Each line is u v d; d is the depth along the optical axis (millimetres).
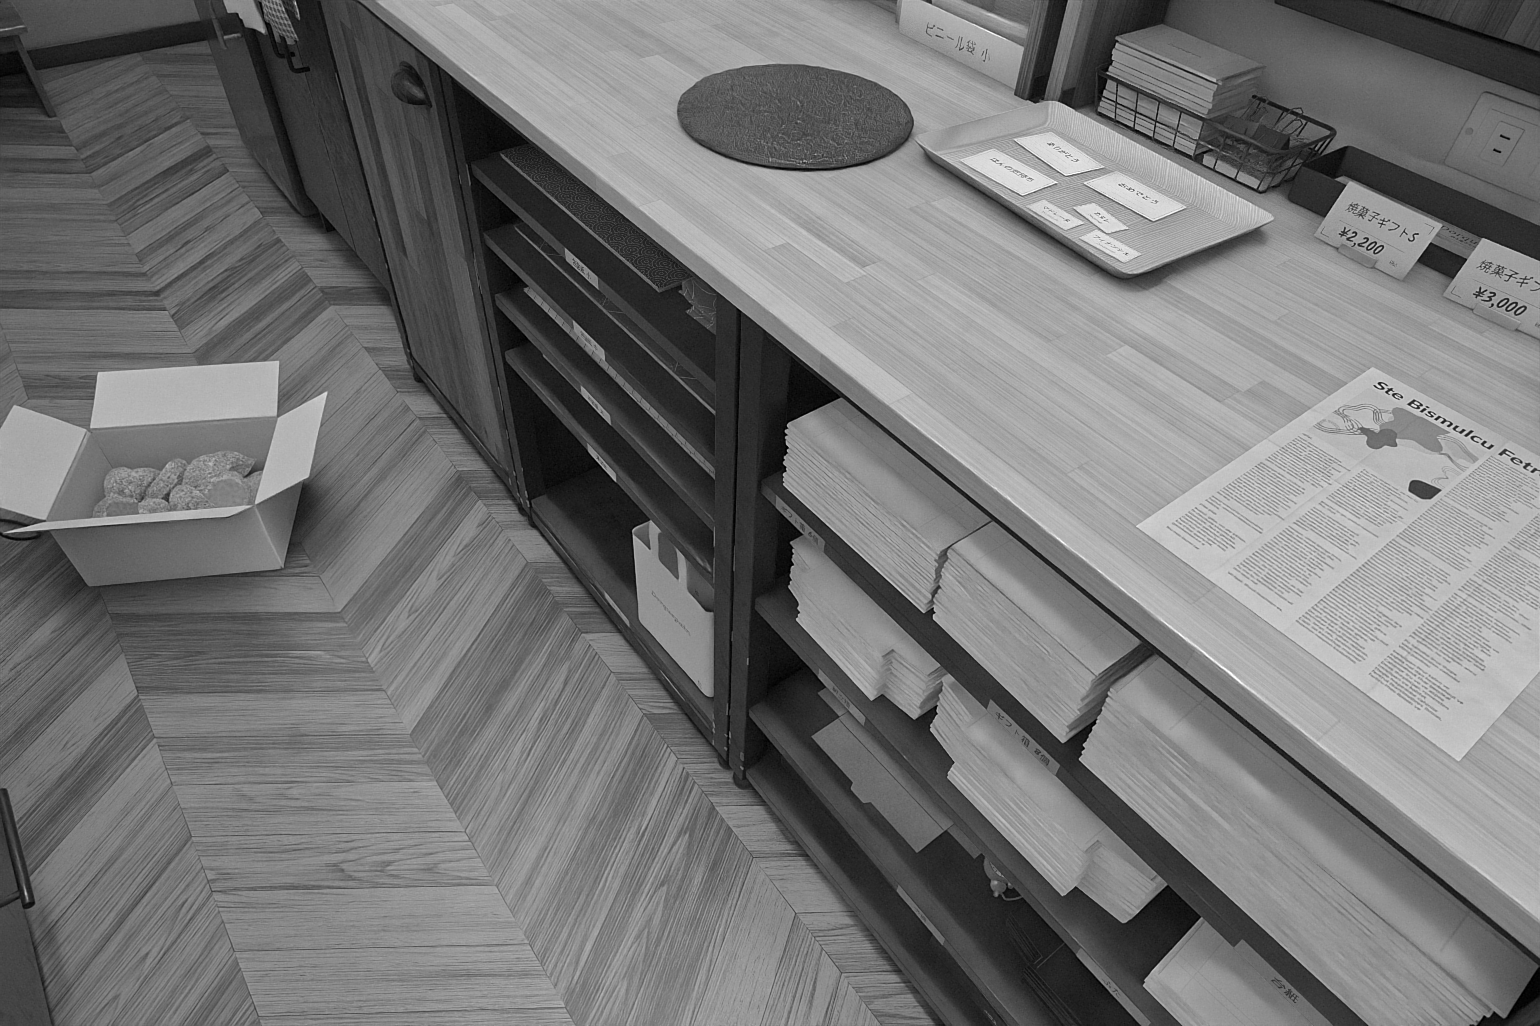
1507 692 552
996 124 1020
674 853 1351
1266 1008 792
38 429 1613
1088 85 1079
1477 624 587
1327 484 669
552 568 1702
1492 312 820
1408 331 806
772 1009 1215
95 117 2813
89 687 1493
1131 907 849
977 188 937
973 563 782
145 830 1339
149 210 2470
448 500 1805
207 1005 1189
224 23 2211
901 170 966
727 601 1165
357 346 2117
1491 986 565
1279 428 709
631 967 1243
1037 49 1057
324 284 2276
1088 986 993
